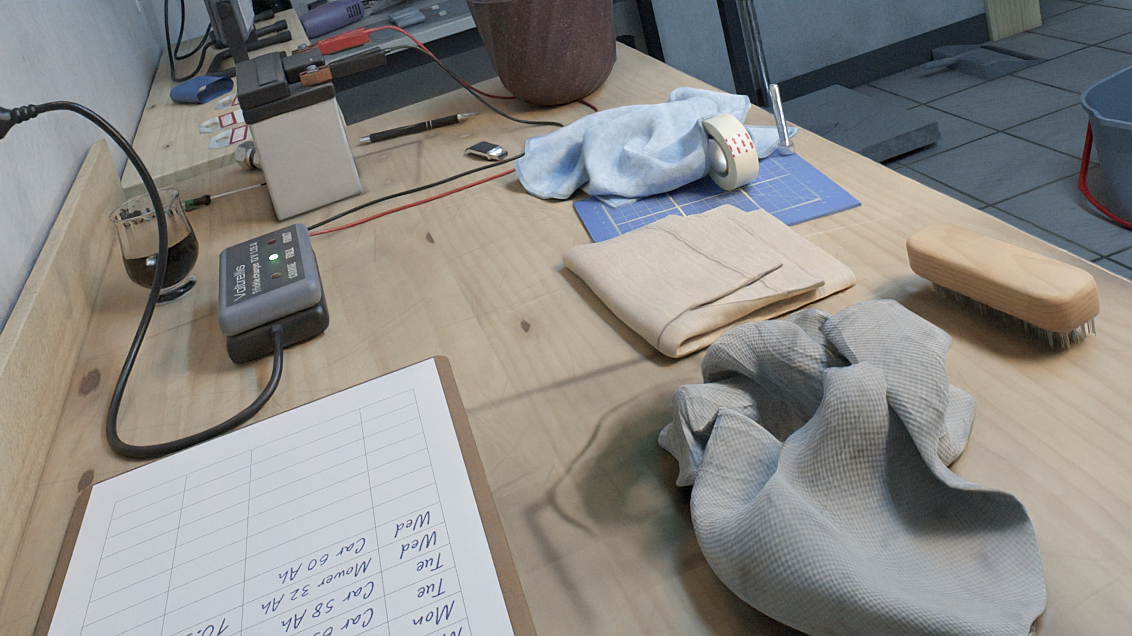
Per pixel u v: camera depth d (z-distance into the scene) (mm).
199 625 471
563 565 451
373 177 988
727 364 504
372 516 507
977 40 3382
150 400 685
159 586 502
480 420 566
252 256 761
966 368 511
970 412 472
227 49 1765
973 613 360
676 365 569
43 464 641
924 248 560
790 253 638
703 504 437
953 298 568
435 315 692
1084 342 510
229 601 479
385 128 1133
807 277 599
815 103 3032
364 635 438
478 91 1112
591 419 542
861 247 640
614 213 768
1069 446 450
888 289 590
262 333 689
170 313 808
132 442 641
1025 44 3293
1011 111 2844
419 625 435
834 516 416
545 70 1011
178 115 1447
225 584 491
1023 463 446
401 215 877
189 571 506
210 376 694
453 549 471
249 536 518
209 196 1035
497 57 1038
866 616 360
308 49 1041
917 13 3313
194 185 1112
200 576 501
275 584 481
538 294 684
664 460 498
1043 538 409
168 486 578
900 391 431
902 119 2772
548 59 1006
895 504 422
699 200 753
